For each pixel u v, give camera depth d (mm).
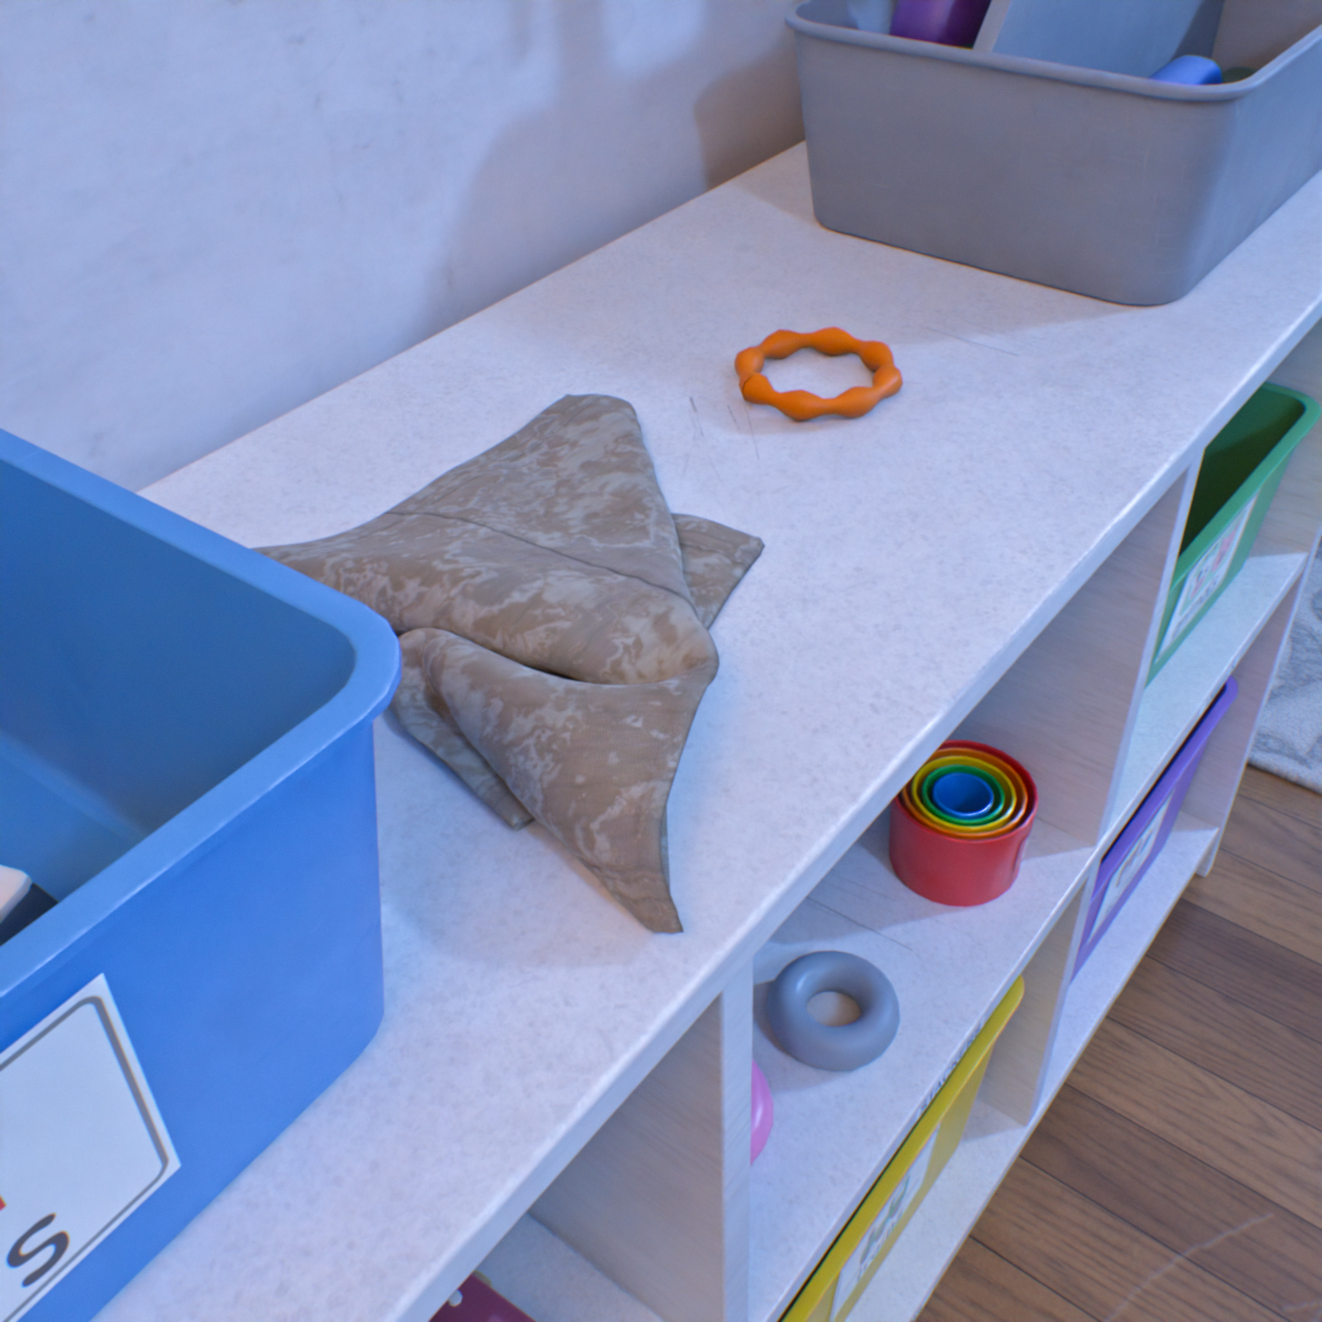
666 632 469
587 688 436
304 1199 341
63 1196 284
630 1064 372
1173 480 607
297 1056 340
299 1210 339
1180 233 677
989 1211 1057
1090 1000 1122
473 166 721
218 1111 321
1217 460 1037
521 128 739
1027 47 702
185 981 288
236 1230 336
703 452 613
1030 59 710
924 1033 738
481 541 521
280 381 673
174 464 641
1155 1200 1059
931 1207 988
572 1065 369
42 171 540
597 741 419
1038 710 808
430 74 676
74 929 245
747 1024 462
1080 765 810
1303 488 1043
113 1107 285
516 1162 347
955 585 530
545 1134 353
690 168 871
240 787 272
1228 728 1201
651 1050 379
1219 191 672
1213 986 1211
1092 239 697
